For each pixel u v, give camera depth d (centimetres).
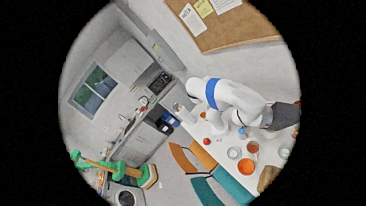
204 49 67.0
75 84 135.0
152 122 216.3
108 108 184.3
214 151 61.2
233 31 38.5
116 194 99.1
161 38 94.4
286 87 36.8
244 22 30.3
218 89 24.2
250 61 46.6
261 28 26.7
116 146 164.6
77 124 153.5
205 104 101.6
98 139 186.2
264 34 27.7
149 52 171.9
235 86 22.1
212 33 49.2
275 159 32.3
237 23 33.2
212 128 67.6
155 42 96.0
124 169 122.2
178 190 113.4
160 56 123.6
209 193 46.8
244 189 47.7
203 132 79.3
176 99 188.8
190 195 98.6
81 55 109.8
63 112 131.1
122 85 187.2
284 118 15.7
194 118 92.4
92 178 120.7
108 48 151.3
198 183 52.5
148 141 189.8
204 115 87.4
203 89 31.1
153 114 240.3
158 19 70.0
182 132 198.1
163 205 104.9
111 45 152.3
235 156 48.7
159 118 226.4
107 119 188.4
